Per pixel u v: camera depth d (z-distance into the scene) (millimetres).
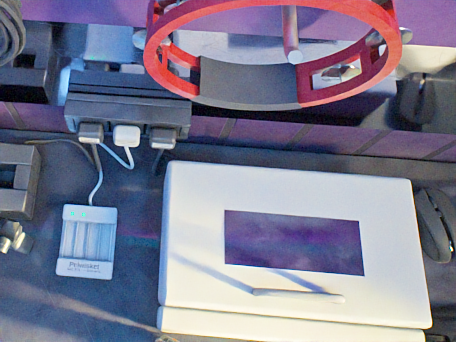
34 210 839
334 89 483
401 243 705
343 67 474
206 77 514
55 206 841
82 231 813
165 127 725
